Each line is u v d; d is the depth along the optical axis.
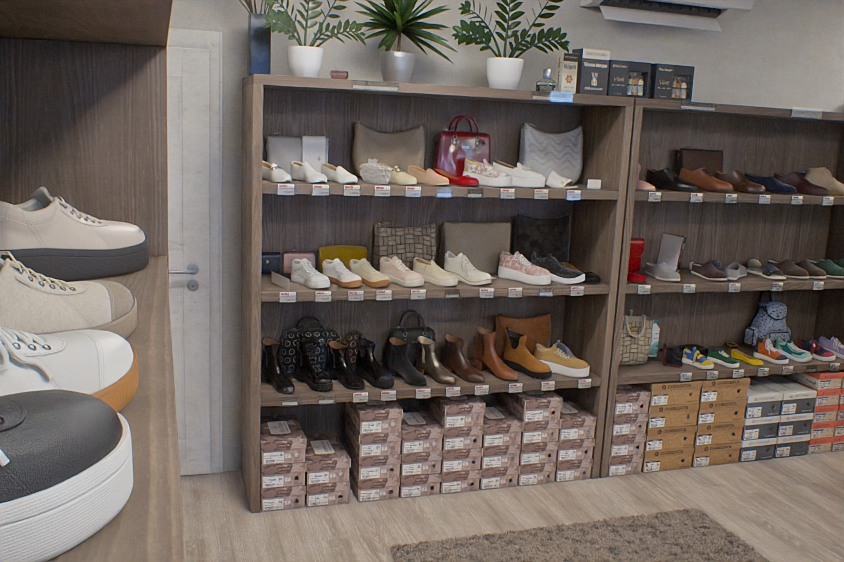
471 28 3.544
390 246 3.830
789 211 4.646
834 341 4.559
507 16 3.938
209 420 3.856
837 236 4.696
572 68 3.784
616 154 3.803
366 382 3.738
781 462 4.373
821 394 4.427
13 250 1.080
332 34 3.362
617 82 3.907
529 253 4.049
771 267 4.283
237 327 3.838
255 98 3.214
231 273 3.779
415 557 3.218
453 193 3.548
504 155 4.044
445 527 3.515
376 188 3.435
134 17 0.926
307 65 3.301
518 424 3.873
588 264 4.071
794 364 4.356
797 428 4.429
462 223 3.957
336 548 3.299
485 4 3.893
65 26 1.058
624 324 4.140
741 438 4.336
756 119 4.454
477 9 3.886
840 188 4.292
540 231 4.068
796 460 4.408
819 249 4.768
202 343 3.774
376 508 3.659
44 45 1.279
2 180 1.299
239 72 3.613
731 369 4.211
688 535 3.489
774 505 3.853
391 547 3.312
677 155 4.345
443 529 3.497
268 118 3.662
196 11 3.508
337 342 3.790
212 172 3.652
